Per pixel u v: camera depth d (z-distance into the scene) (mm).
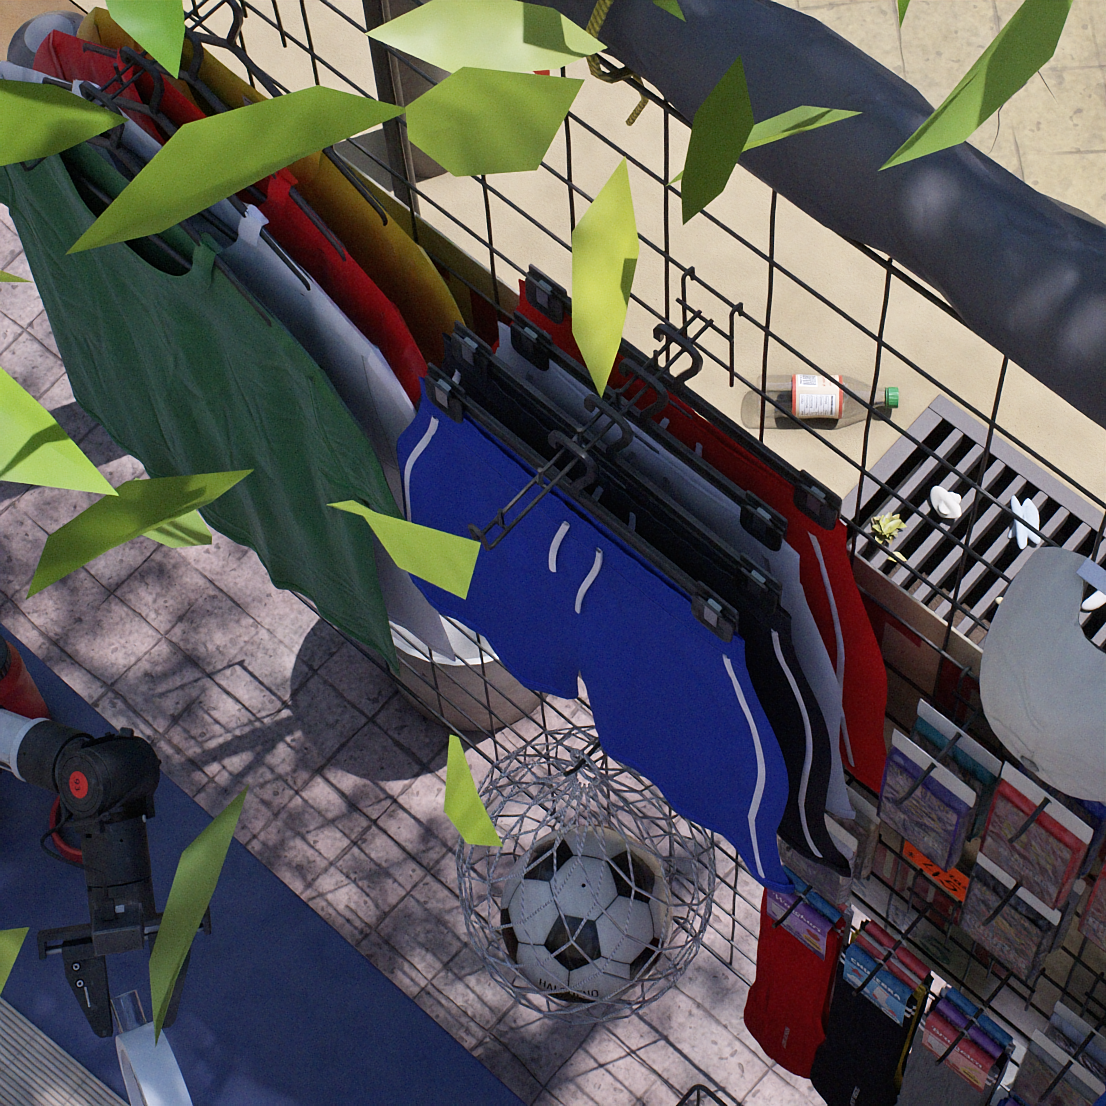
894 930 2844
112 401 2795
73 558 677
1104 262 1686
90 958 2352
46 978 2797
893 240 1741
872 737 2320
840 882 2533
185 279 2293
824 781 2211
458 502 2262
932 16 4384
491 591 2348
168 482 653
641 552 2042
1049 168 4228
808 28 1795
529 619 2334
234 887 2845
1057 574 1840
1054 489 3932
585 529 2086
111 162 2367
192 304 2358
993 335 1709
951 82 4316
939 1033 2600
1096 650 1801
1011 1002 2733
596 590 2168
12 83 792
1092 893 2096
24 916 2832
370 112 567
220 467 2692
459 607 2459
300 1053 2754
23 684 2812
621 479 2089
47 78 2374
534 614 2314
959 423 3991
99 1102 2728
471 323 2489
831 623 2206
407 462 2288
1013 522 3906
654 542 2121
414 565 601
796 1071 3104
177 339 2456
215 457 2678
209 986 2791
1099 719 1801
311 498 2534
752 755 2161
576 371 2114
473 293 2432
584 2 1831
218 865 867
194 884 874
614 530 2052
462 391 2087
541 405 2104
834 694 2198
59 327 2741
